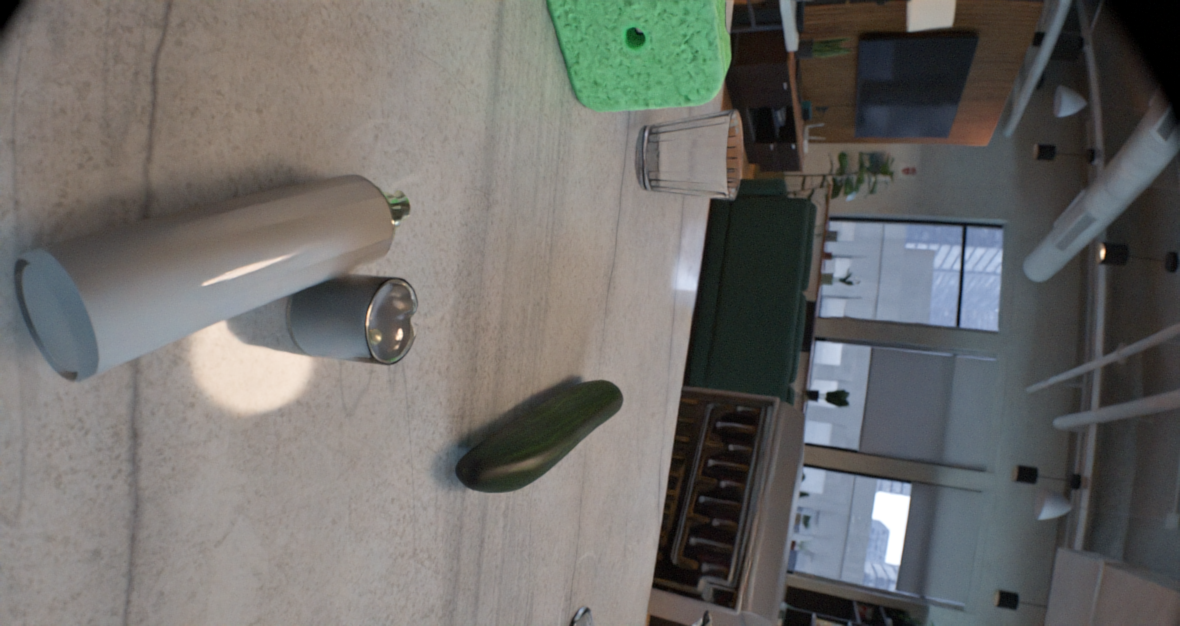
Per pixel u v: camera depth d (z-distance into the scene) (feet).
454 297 1.004
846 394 20.632
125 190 0.509
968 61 12.733
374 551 0.897
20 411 0.448
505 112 1.073
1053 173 18.972
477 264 1.054
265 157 0.643
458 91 0.941
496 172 1.072
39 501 0.468
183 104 0.545
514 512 1.298
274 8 0.617
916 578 19.722
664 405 2.351
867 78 14.376
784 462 6.241
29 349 0.450
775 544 5.895
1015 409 18.851
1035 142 19.312
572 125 1.324
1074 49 18.008
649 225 1.905
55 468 0.480
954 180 20.438
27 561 0.460
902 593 20.020
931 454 20.017
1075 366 18.156
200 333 0.602
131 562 0.554
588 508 1.714
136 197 0.519
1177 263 9.668
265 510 0.705
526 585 1.399
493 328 1.128
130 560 0.553
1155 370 12.598
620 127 1.583
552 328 1.358
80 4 0.432
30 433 0.458
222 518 0.650
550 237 1.295
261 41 0.611
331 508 0.806
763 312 11.754
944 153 20.670
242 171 0.620
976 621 18.556
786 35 8.266
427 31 0.853
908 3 11.733
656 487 2.393
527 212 1.191
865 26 12.896
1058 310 18.558
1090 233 13.213
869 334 21.179
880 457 20.548
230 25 0.574
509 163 1.108
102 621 0.528
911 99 14.800
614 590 2.044
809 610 20.803
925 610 19.293
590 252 1.502
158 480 0.575
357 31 0.733
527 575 1.397
